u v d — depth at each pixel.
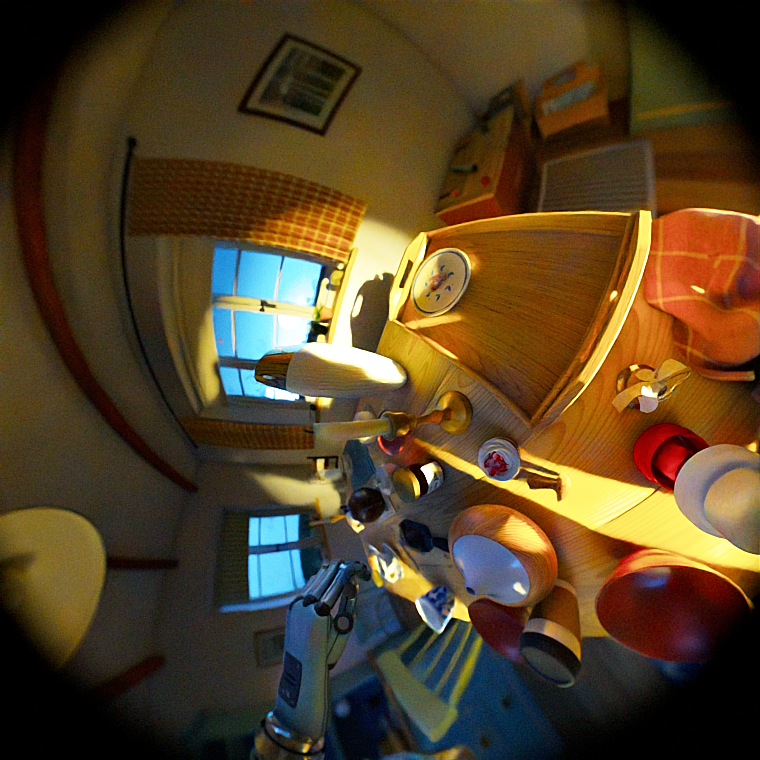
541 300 0.120
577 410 0.080
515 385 0.156
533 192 0.315
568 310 0.089
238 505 0.739
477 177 0.326
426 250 0.332
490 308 0.196
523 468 0.123
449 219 0.626
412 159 0.405
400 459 0.377
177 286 0.352
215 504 0.613
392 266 0.790
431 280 0.316
